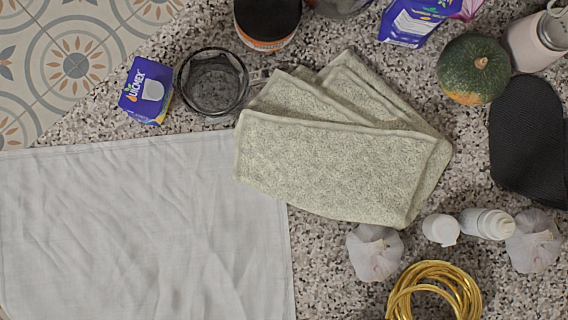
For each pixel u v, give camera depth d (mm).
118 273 910
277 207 921
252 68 936
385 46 942
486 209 851
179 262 912
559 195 917
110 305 906
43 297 905
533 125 932
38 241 911
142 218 916
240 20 861
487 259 921
